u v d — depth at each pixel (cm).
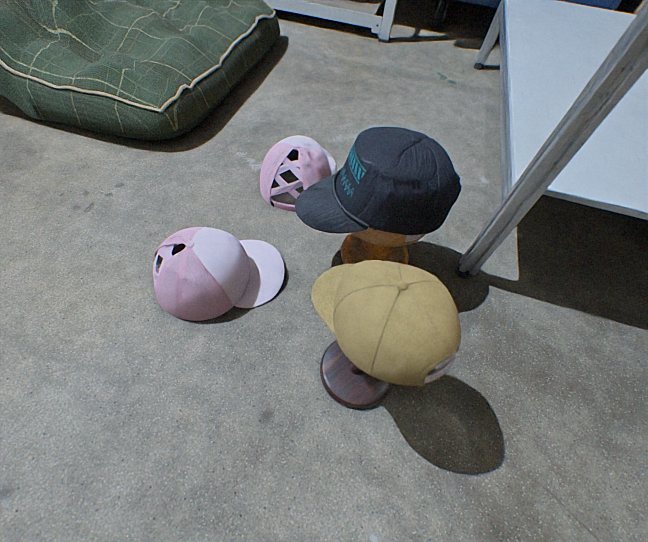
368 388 54.3
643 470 51.7
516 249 75.8
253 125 95.8
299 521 45.3
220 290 57.5
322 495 47.1
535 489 49.3
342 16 130.3
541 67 76.8
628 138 62.2
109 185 78.5
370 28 139.8
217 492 46.5
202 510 45.3
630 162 57.9
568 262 74.6
